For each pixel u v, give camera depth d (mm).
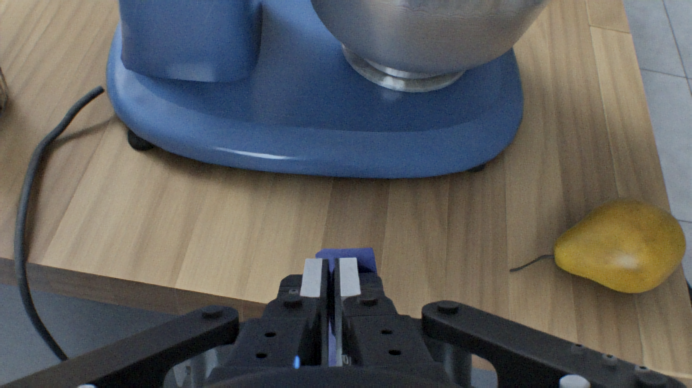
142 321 526
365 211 484
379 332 124
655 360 433
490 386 529
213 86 496
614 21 659
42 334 453
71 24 575
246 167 480
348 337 141
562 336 437
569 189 517
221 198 478
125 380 125
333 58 529
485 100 516
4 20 571
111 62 508
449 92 518
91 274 432
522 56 610
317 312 154
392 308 150
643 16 2247
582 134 555
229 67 492
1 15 574
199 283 434
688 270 1611
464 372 146
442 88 520
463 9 398
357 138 480
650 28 2209
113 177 480
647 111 582
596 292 461
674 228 430
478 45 434
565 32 639
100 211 461
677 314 456
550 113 567
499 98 520
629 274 426
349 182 499
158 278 434
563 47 624
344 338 154
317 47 535
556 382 120
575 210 504
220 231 460
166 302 449
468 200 500
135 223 458
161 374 131
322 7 455
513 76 542
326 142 477
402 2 399
